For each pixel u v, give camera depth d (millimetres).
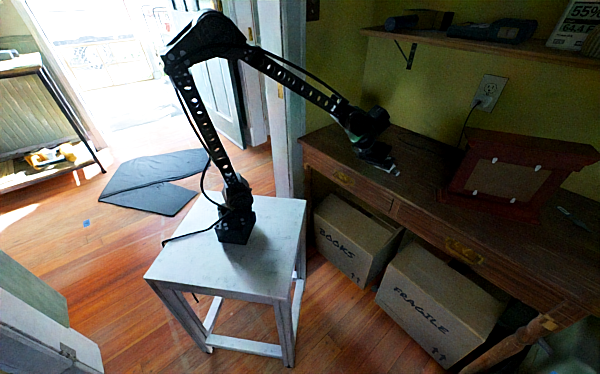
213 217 836
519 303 1063
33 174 1852
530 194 629
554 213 695
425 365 1038
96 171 2119
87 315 1198
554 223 666
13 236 1575
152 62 4019
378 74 1118
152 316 1194
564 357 620
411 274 975
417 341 1097
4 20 1699
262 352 956
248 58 481
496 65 794
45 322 840
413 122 1090
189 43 410
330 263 1417
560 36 573
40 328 801
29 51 1837
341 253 1287
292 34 806
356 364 1041
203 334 982
